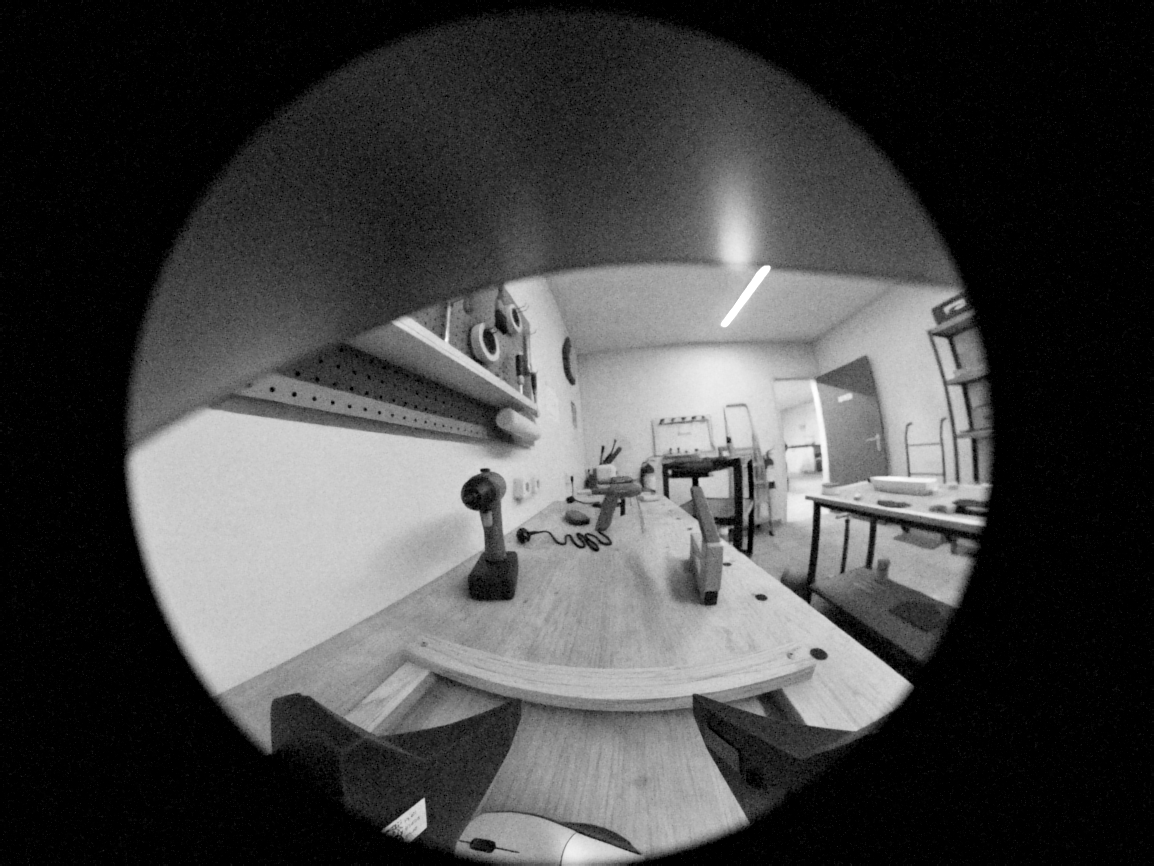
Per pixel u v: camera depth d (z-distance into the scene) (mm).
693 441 2550
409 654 143
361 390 252
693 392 2594
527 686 122
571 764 70
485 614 266
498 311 549
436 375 380
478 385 459
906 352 817
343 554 210
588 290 1728
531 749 82
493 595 302
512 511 750
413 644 154
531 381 905
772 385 2299
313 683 86
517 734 94
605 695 109
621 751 76
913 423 841
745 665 102
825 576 932
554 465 1356
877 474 1220
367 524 258
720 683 95
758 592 221
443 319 431
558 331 1870
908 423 856
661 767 58
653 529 608
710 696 90
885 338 1014
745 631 163
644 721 98
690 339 2532
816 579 953
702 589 249
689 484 2518
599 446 2832
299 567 150
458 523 471
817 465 4384
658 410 2689
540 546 558
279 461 152
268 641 87
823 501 763
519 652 193
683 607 242
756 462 2274
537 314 1257
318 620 148
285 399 150
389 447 318
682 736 77
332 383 208
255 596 94
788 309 1609
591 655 185
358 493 253
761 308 1704
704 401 2550
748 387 2403
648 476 2498
